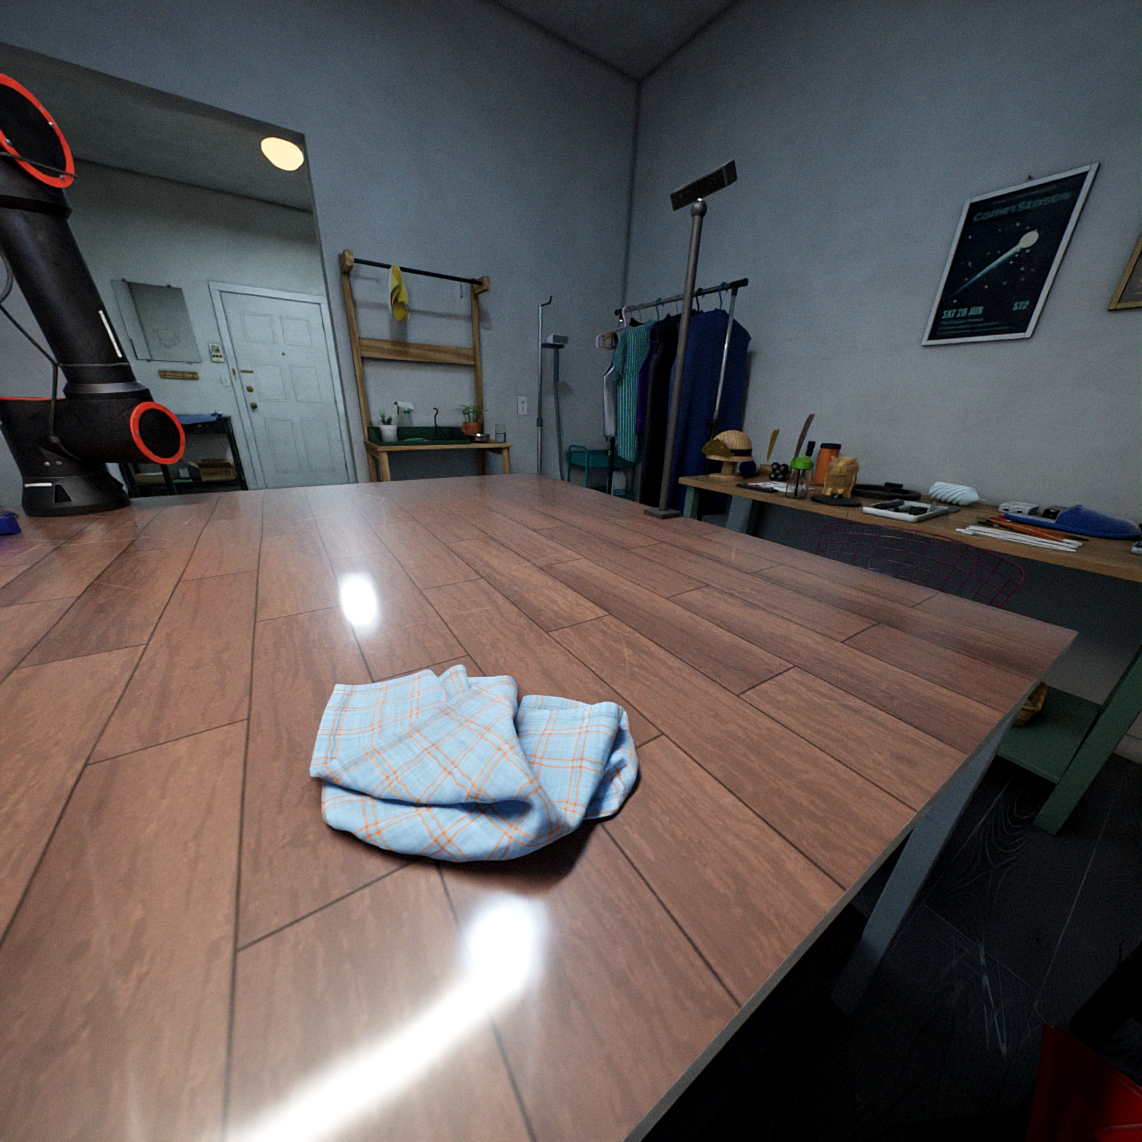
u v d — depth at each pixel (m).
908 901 0.655
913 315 1.686
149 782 0.265
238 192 4.079
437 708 0.306
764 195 2.070
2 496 1.744
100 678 0.359
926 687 0.380
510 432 2.840
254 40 1.701
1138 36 1.178
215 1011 0.167
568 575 0.603
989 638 0.467
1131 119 1.210
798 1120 0.680
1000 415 1.535
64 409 0.763
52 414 0.747
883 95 1.642
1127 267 1.250
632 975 0.182
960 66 1.463
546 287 2.648
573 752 0.267
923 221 1.612
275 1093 0.148
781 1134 0.666
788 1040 0.766
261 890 0.209
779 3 1.873
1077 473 1.410
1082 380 1.367
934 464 1.716
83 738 0.296
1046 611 1.528
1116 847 1.130
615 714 0.291
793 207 1.973
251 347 4.557
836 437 1.999
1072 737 1.275
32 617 0.451
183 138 3.238
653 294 2.744
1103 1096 0.407
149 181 3.815
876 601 0.550
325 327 4.826
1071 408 1.396
